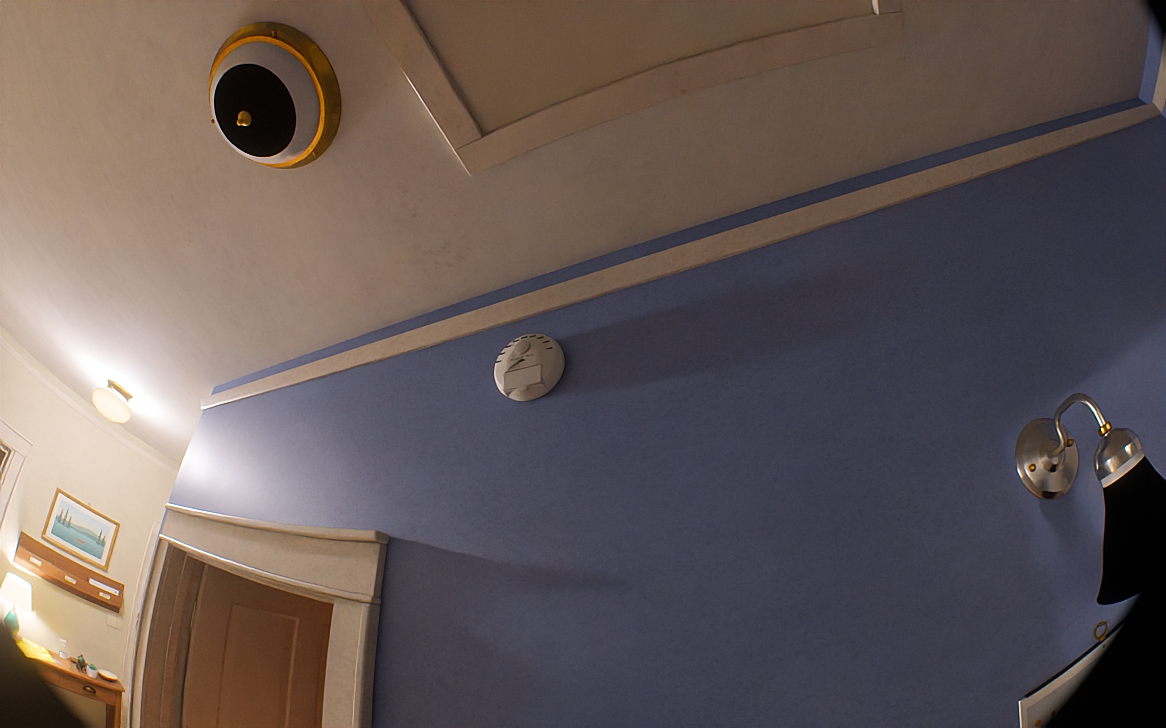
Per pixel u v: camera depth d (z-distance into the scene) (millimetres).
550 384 672
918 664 216
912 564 298
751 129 661
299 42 508
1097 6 268
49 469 1191
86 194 636
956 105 571
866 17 478
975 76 516
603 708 326
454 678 399
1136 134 337
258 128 541
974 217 526
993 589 220
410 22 511
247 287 909
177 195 692
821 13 499
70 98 451
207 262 840
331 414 878
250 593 906
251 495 795
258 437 942
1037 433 285
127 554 1510
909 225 589
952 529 296
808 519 397
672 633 369
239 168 670
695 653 342
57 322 1028
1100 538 152
